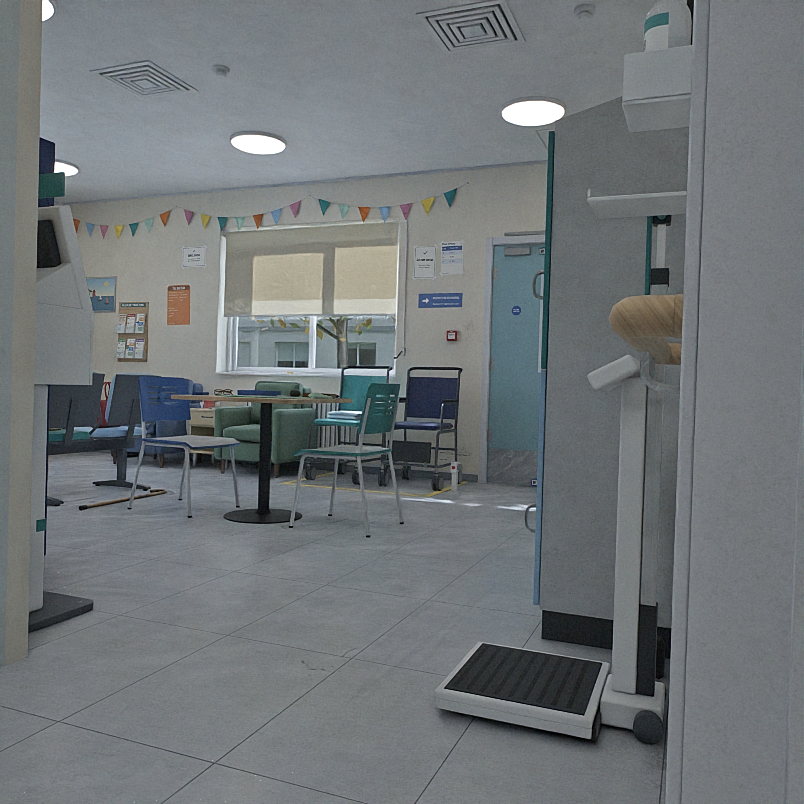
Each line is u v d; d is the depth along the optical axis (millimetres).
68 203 8204
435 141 5808
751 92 555
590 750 1676
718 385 564
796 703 534
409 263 6678
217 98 5060
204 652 2209
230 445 4694
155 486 5603
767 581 552
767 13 551
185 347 7625
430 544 3827
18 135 2048
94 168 6845
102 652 2184
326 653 2231
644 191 2287
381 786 1499
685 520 579
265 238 7323
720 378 564
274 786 1487
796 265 544
